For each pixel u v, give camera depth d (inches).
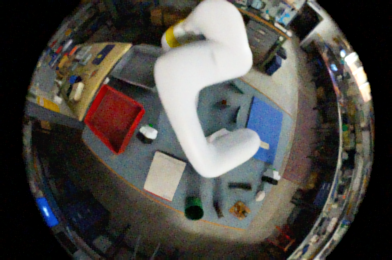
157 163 18.67
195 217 15.23
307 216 37.94
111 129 18.71
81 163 42.46
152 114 19.83
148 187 17.97
